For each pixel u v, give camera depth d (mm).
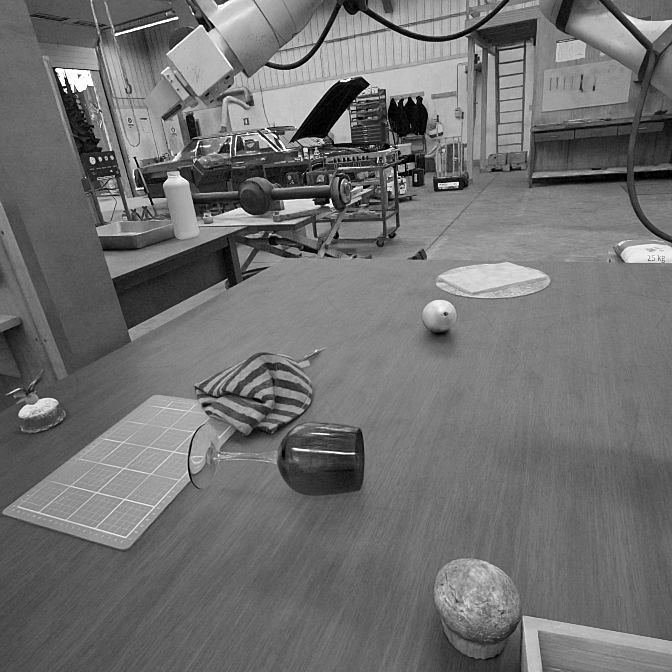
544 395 725
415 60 11305
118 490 623
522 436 640
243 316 1201
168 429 746
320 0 530
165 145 15105
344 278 1413
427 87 11422
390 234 5241
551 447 613
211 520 559
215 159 5211
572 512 512
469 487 563
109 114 13185
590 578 439
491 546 483
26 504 617
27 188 915
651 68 517
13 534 573
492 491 553
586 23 576
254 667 397
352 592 452
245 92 13179
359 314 1126
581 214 5351
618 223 4781
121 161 13706
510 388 754
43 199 945
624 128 6688
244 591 466
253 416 703
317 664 394
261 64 561
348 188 3132
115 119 13289
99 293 1080
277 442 688
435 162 12059
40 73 921
